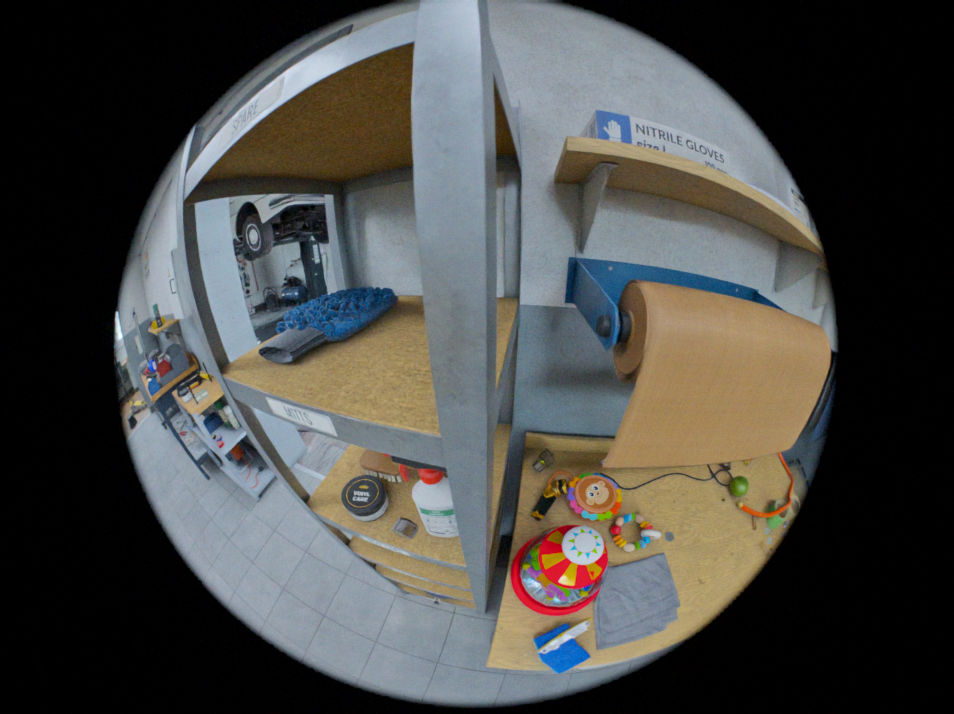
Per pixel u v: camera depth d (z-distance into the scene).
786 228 0.175
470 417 0.160
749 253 0.342
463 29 0.055
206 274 0.822
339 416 0.201
